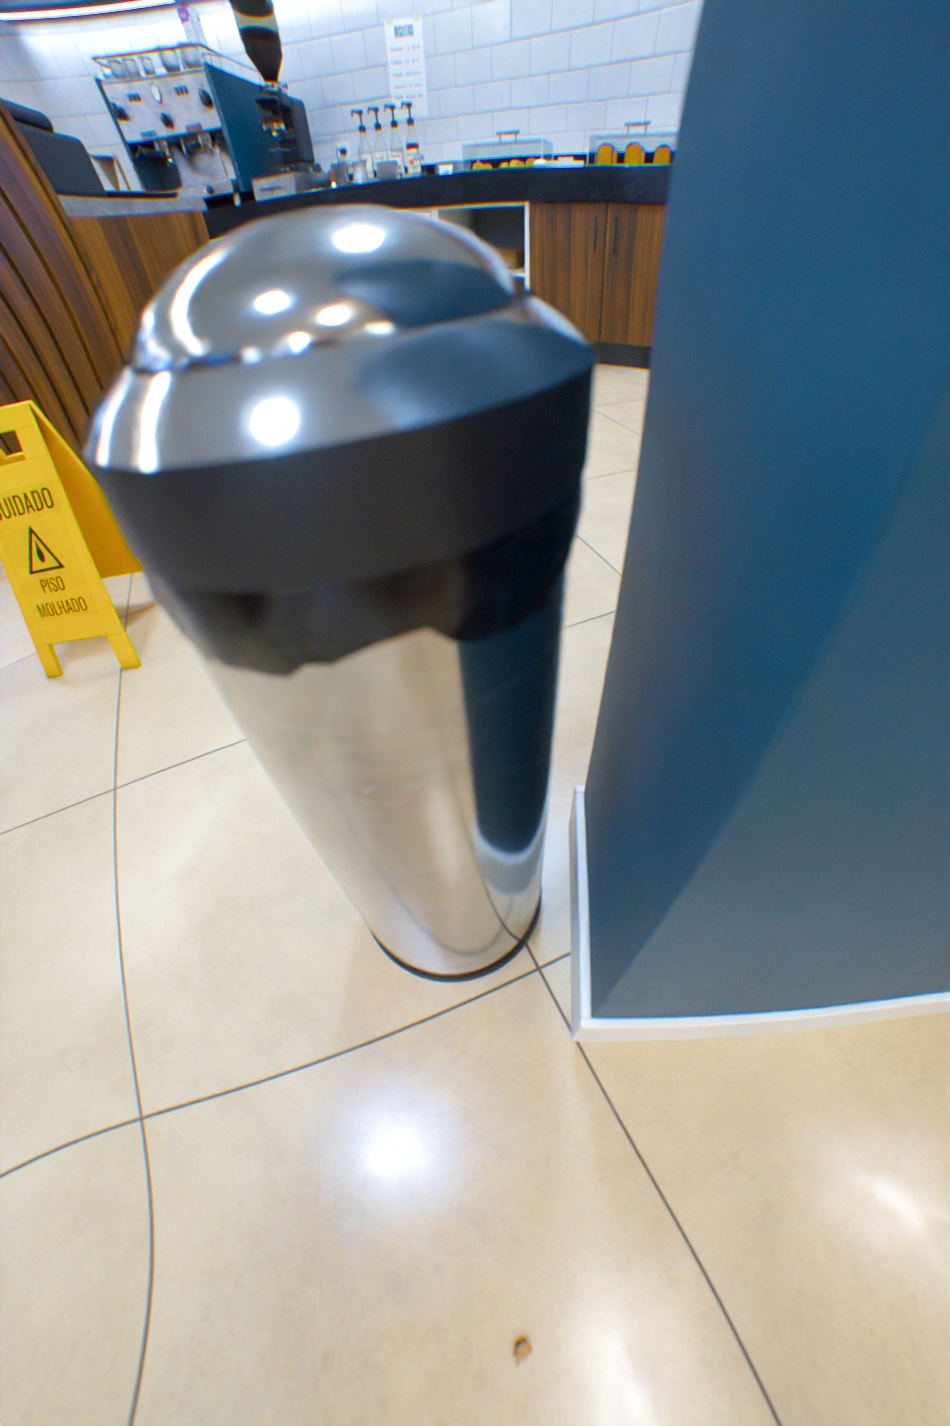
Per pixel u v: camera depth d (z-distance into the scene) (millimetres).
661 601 321
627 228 1954
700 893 263
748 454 180
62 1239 475
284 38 2116
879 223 93
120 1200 496
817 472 132
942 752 165
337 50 2090
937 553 107
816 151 113
